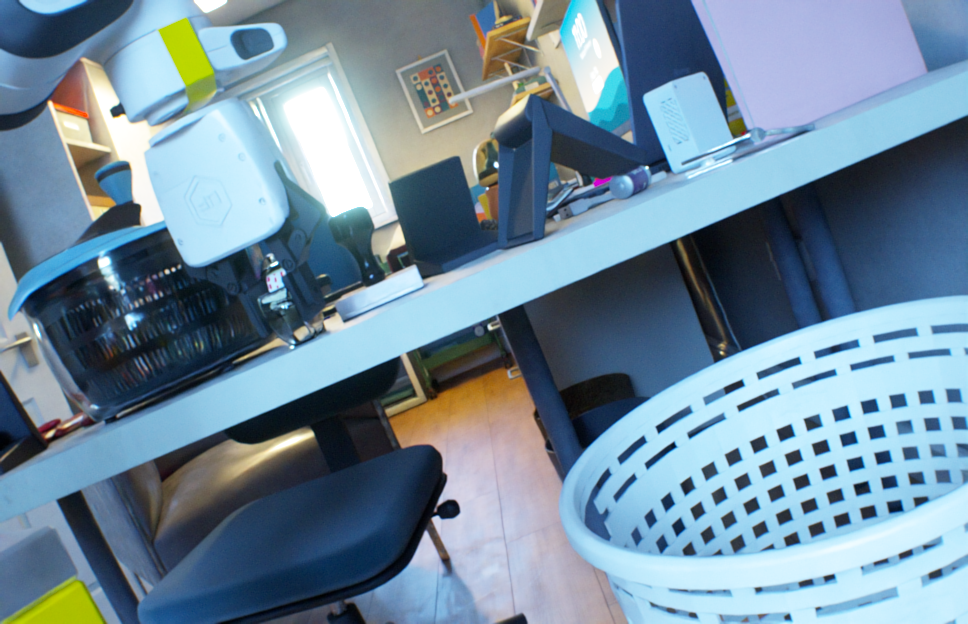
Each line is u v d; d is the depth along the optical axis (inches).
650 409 27.52
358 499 46.50
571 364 81.56
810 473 28.35
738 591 15.59
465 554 78.49
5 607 6.34
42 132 93.27
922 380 25.30
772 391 81.32
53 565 6.89
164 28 19.69
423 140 175.36
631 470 26.43
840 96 30.49
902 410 26.20
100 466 22.98
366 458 75.26
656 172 39.31
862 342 26.61
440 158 175.88
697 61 42.57
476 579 71.54
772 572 14.46
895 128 22.16
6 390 27.81
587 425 68.42
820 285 48.98
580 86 75.06
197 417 22.85
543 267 22.50
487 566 73.44
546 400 55.26
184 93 20.59
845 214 50.63
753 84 28.85
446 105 174.12
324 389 56.75
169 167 21.49
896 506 50.08
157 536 63.35
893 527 13.43
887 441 26.86
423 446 53.03
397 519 41.43
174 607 40.73
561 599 61.21
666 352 81.57
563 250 22.45
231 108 20.86
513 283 22.54
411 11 171.94
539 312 80.89
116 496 61.55
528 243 26.42
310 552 40.09
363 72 173.38
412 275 26.15
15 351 84.31
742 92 28.66
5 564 6.48
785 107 29.38
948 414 24.79
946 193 37.58
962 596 14.00
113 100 116.47
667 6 39.27
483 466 105.70
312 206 21.85
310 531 43.86
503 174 28.80
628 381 72.75
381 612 72.40
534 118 25.26
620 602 20.54
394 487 45.95
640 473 26.71
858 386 27.07
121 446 22.92
